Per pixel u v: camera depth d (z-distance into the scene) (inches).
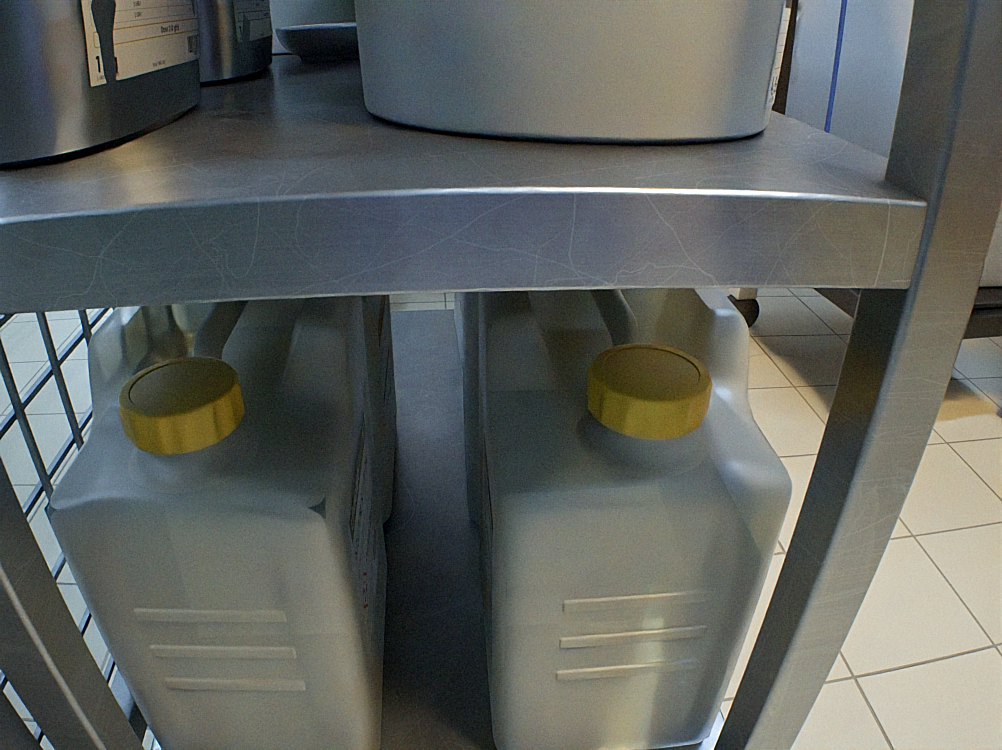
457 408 30.12
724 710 23.21
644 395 11.62
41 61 8.23
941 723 21.89
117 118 9.58
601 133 9.17
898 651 24.99
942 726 21.77
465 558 22.36
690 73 8.94
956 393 42.63
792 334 49.68
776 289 57.09
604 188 7.36
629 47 8.56
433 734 16.73
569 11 8.30
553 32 8.48
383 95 10.35
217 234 7.13
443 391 31.31
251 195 7.04
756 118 10.21
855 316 9.54
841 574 10.67
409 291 7.69
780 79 40.77
